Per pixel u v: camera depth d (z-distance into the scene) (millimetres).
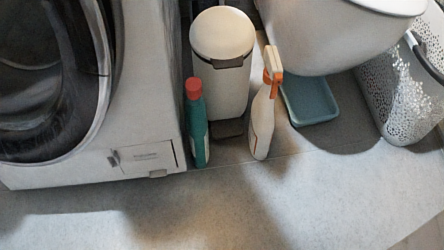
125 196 645
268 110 588
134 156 576
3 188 635
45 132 384
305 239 593
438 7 628
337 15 385
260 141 634
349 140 733
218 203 641
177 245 587
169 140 554
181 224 613
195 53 589
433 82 489
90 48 280
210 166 692
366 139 735
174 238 596
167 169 641
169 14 525
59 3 234
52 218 603
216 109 685
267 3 612
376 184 659
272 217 622
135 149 558
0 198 617
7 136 376
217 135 686
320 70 574
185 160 638
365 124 764
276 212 629
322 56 499
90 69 303
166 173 635
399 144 707
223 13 590
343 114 782
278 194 652
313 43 481
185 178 674
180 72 749
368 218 611
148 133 507
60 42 276
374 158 701
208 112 708
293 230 605
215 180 672
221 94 642
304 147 721
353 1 342
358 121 769
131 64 380
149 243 587
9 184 588
